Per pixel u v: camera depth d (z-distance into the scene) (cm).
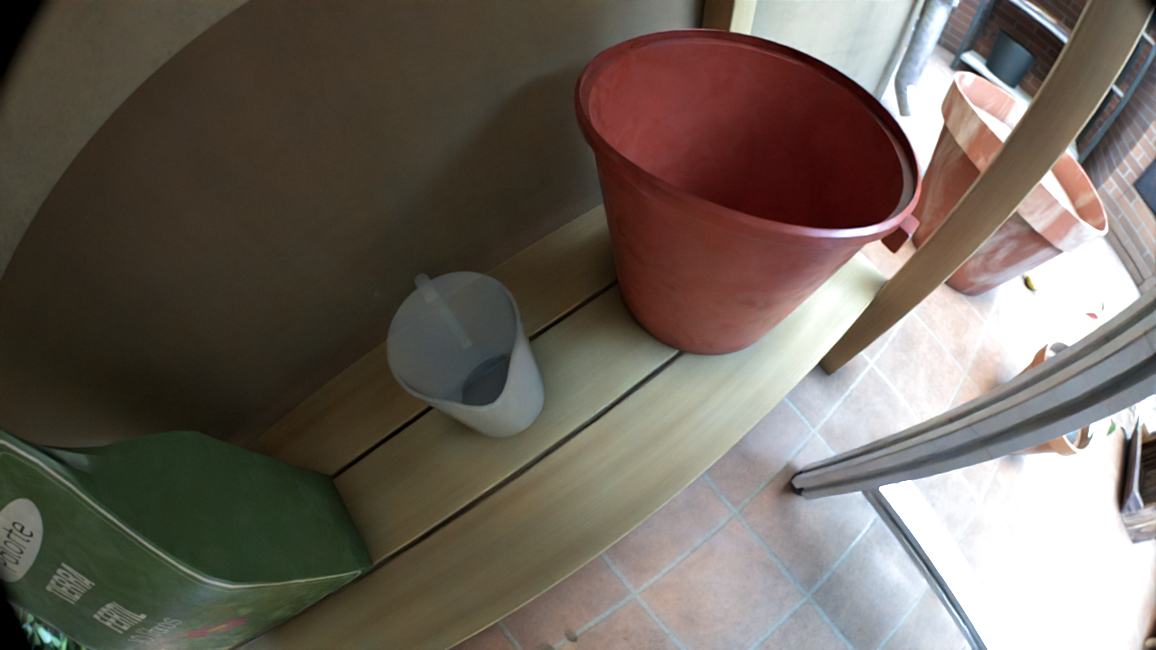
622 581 52.6
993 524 48.5
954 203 59.2
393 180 36.5
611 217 32.5
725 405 41.8
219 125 19.8
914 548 34.6
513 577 34.6
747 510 56.3
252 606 20.5
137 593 10.8
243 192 25.4
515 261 51.1
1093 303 69.1
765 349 44.5
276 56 19.5
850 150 31.7
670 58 33.7
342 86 25.5
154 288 22.8
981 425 20.9
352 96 26.9
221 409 38.3
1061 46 79.4
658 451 40.0
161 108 14.7
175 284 24.7
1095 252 79.9
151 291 22.7
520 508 37.8
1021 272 54.7
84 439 20.6
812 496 51.9
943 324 68.8
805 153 37.4
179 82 14.7
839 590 48.7
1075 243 36.7
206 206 23.2
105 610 8.7
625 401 42.5
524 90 38.1
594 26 36.0
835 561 51.1
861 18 61.4
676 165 45.8
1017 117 53.3
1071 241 37.1
